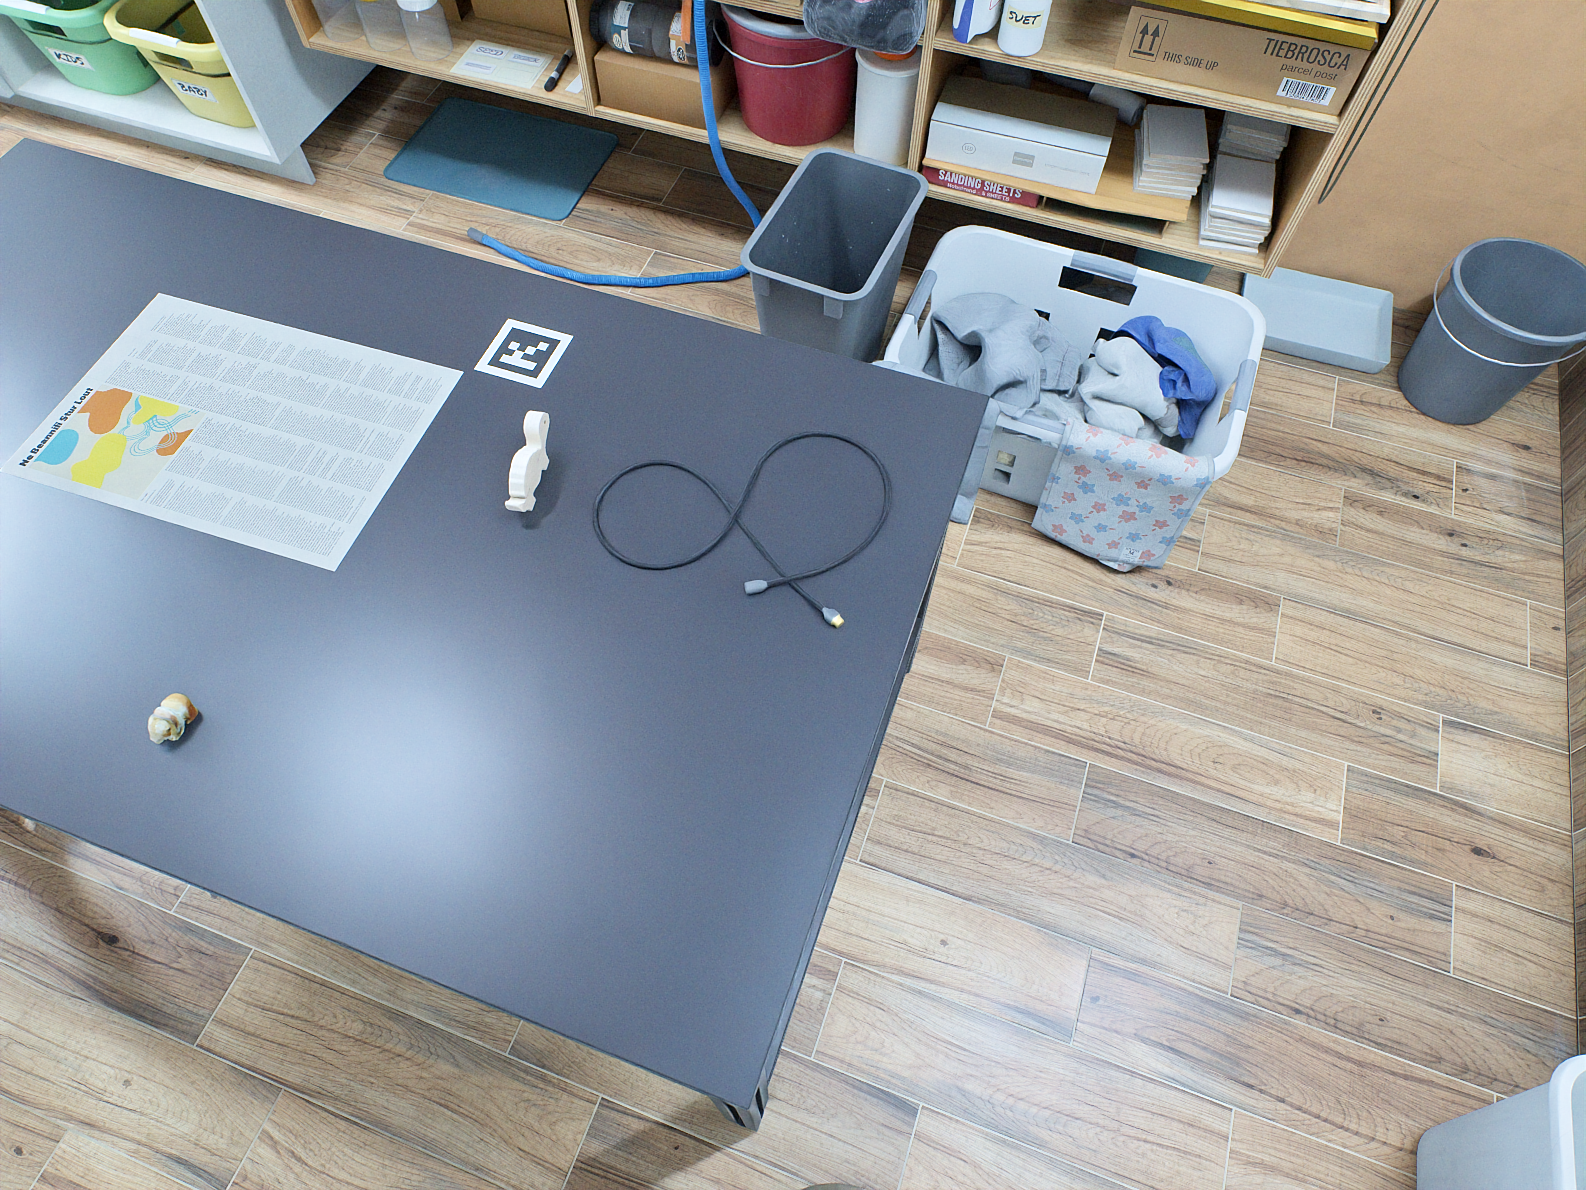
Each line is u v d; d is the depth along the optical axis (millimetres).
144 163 2555
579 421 1227
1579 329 1963
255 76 2253
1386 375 2206
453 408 1237
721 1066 866
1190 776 1738
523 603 1098
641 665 1060
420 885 943
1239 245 1898
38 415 1229
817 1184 1428
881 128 1946
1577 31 1766
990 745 1765
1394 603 1914
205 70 2280
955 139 1902
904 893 1635
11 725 1023
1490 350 1943
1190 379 1868
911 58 1863
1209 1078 1499
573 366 1273
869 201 1993
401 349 1286
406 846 962
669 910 932
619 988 898
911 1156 1446
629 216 2460
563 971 905
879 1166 1440
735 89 2131
